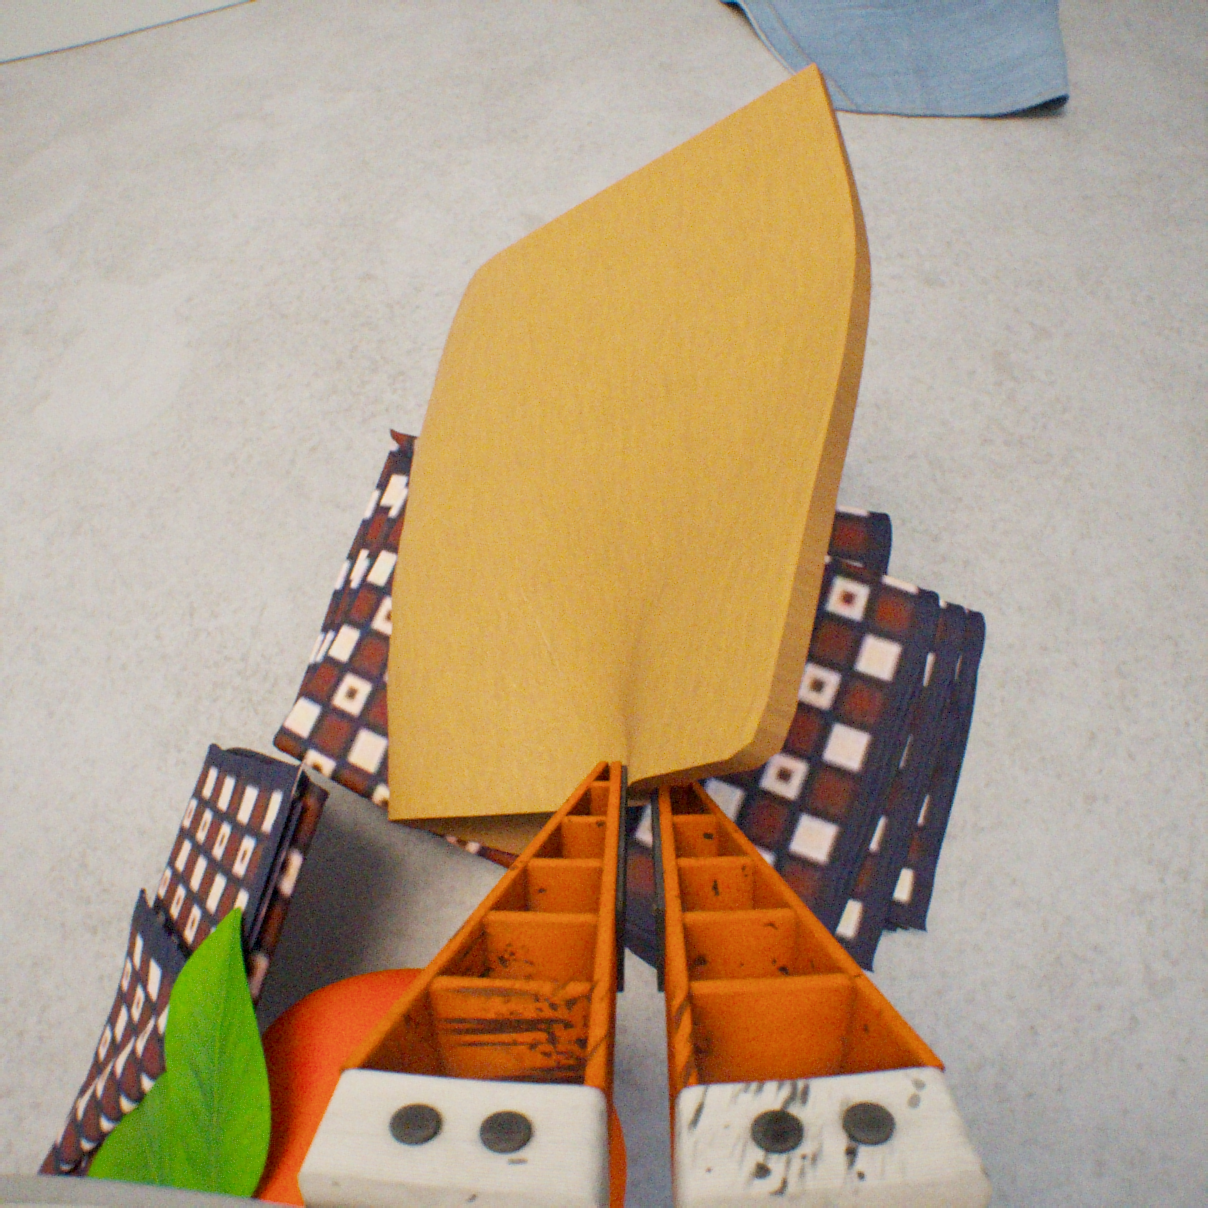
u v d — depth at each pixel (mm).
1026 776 232
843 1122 53
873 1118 53
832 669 196
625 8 451
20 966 221
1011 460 282
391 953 223
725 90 396
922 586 262
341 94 424
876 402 295
